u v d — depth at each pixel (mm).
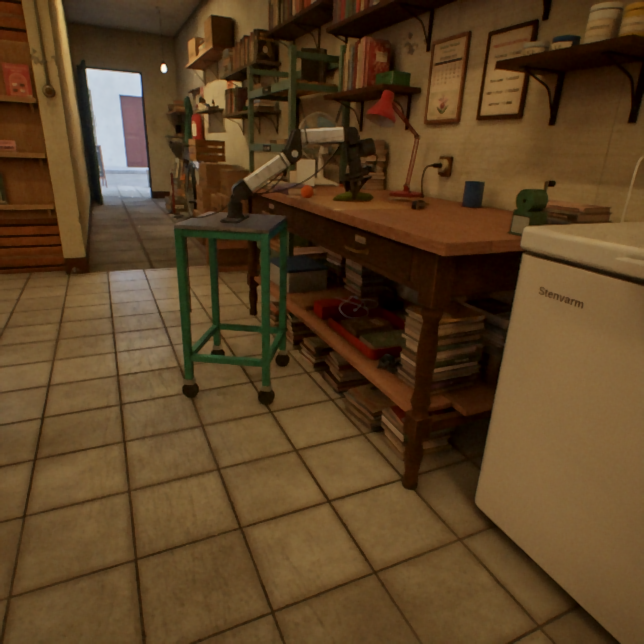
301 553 1256
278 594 1138
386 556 1258
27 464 1552
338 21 2585
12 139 3403
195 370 2248
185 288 1821
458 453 1707
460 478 1575
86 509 1374
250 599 1122
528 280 1122
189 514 1372
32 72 3322
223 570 1196
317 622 1074
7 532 1282
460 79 2064
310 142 1852
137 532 1301
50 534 1282
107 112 16292
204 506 1405
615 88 1472
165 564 1206
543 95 1709
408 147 2482
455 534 1341
